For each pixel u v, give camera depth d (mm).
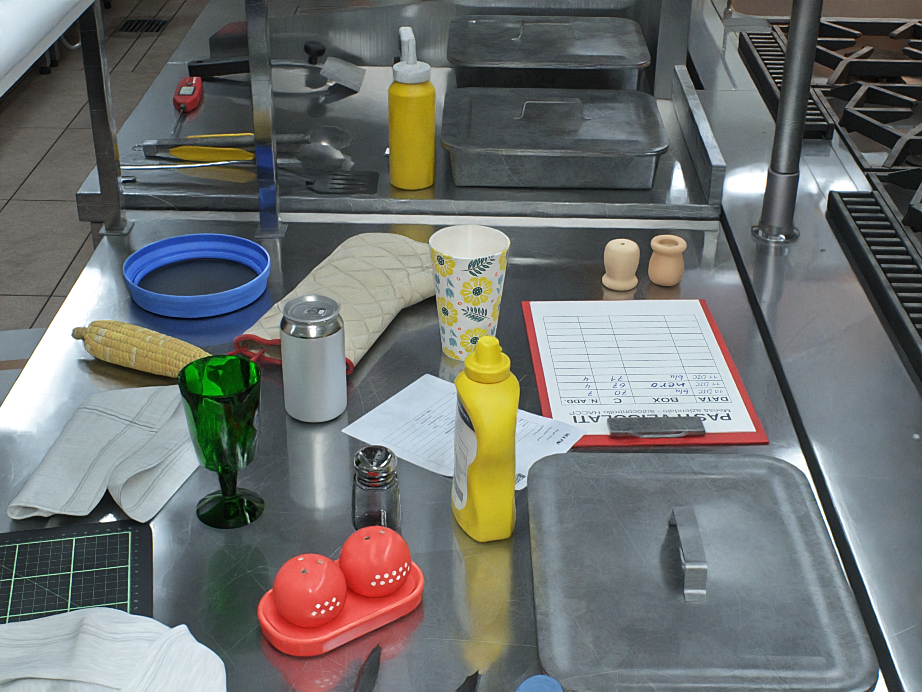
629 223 1858
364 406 1433
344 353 1386
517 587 1176
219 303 1592
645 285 1692
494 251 1514
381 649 1076
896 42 2738
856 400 1447
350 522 1255
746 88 2356
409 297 1607
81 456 1309
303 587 1083
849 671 1030
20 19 717
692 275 1718
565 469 1262
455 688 1067
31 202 4079
